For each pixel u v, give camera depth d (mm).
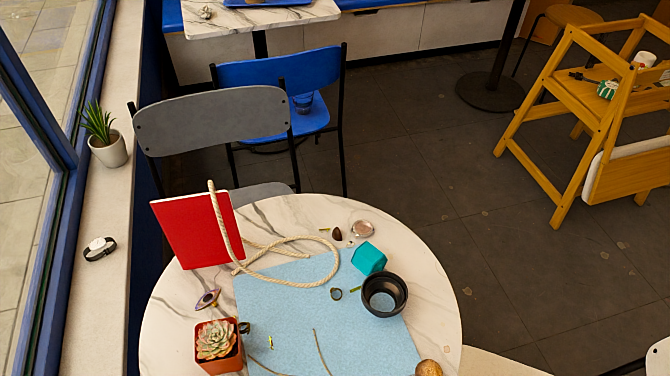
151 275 1416
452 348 742
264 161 2123
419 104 2454
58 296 964
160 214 712
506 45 2277
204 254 819
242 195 1364
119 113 1495
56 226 1083
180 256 809
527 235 1824
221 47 2309
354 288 809
